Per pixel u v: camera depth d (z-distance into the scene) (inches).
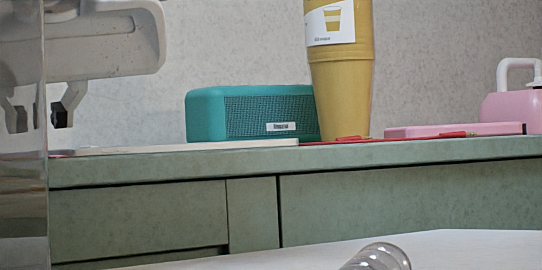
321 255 37.33
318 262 35.11
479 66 77.65
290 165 43.82
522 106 65.70
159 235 40.89
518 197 51.97
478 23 77.74
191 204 41.73
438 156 48.44
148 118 62.35
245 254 39.10
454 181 49.64
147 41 40.92
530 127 65.35
